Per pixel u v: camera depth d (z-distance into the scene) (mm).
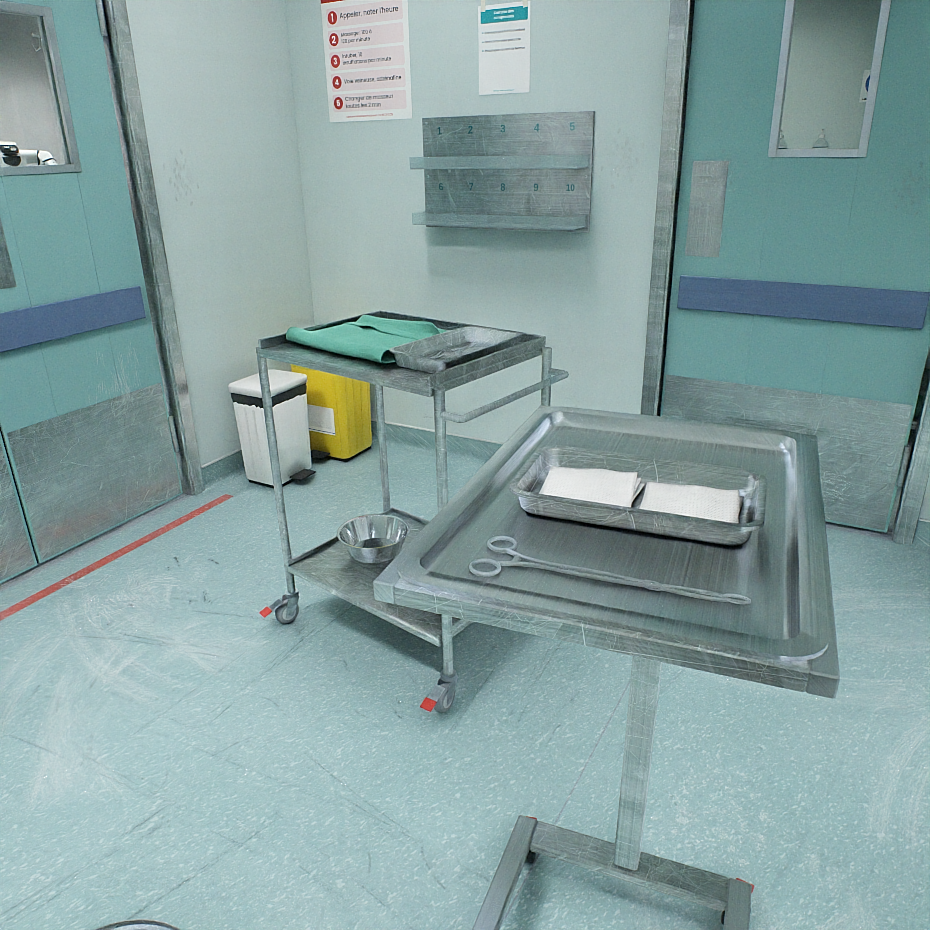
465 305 3145
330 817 1581
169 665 2065
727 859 1466
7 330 2318
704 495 786
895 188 2285
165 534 2783
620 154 2623
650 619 574
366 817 1580
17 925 1355
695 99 2471
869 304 2424
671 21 2386
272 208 3205
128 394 2767
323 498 3050
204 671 2039
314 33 3037
